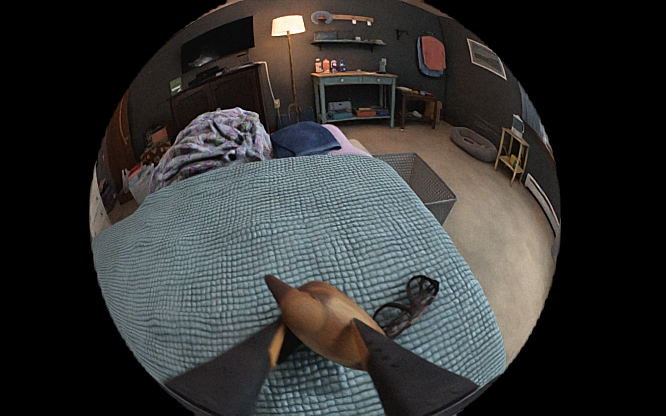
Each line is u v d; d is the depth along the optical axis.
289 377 0.244
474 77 1.839
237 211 0.526
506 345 0.570
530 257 0.957
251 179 0.612
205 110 1.623
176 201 0.587
